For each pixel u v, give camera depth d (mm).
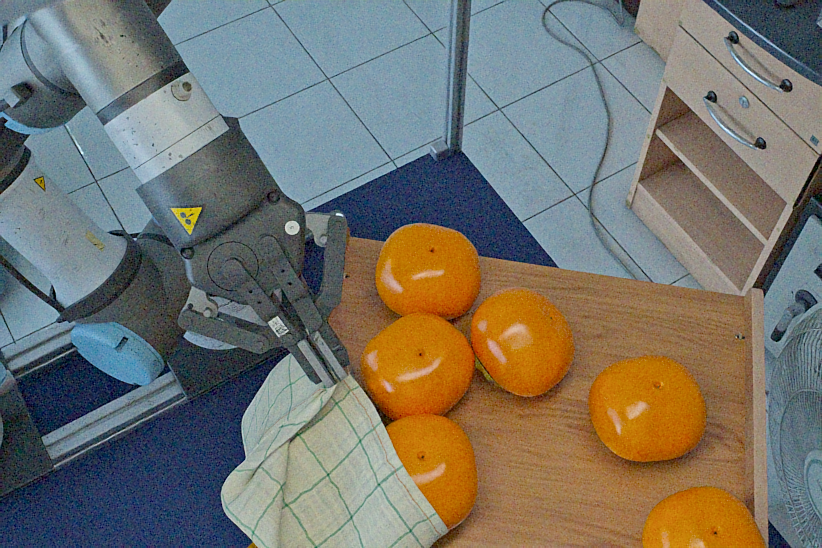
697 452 720
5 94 626
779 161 1737
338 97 2435
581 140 2369
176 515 1063
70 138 2357
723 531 624
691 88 1858
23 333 2075
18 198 845
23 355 1130
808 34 1549
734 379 752
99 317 913
